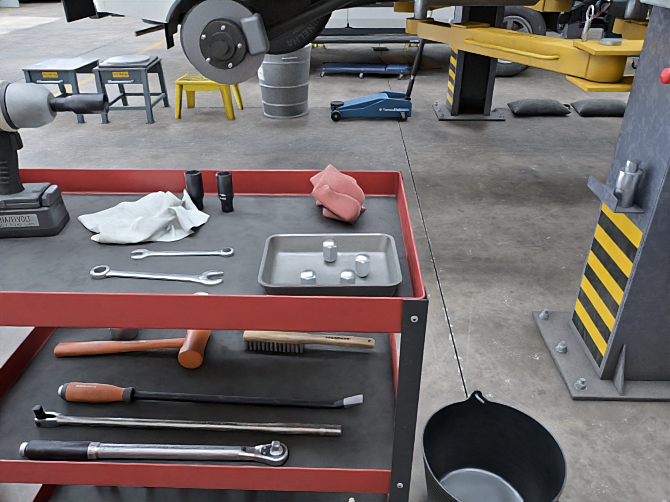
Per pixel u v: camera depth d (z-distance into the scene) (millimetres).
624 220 1601
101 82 4263
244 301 702
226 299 701
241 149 3795
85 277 838
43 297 710
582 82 1638
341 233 960
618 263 1634
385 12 5460
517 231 2690
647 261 1522
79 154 3724
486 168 3446
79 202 1083
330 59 6745
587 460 1498
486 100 4361
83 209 1054
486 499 1389
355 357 1174
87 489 1274
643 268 1534
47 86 5539
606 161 3543
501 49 1870
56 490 1272
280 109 4408
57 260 884
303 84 4373
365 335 1239
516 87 5375
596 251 1781
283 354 1184
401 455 834
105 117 4350
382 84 5526
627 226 1584
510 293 2214
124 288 810
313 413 1034
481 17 4071
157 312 716
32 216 937
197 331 1179
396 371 1080
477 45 1971
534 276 2326
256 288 808
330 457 945
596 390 1707
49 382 1112
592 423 1613
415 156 3648
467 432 1431
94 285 818
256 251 906
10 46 7773
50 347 1209
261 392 1084
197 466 869
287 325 719
